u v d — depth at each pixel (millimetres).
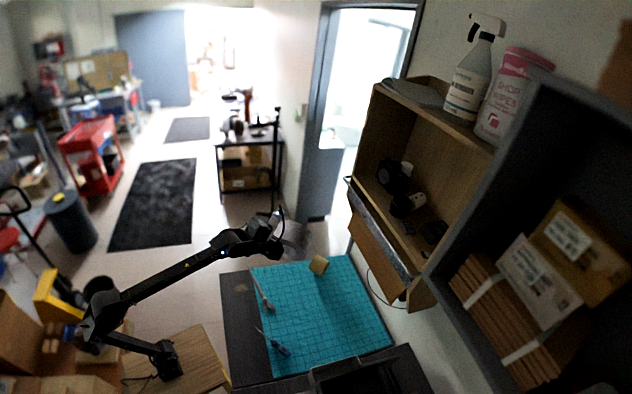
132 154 3562
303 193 2441
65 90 3625
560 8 304
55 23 3106
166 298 1924
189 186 3063
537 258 303
